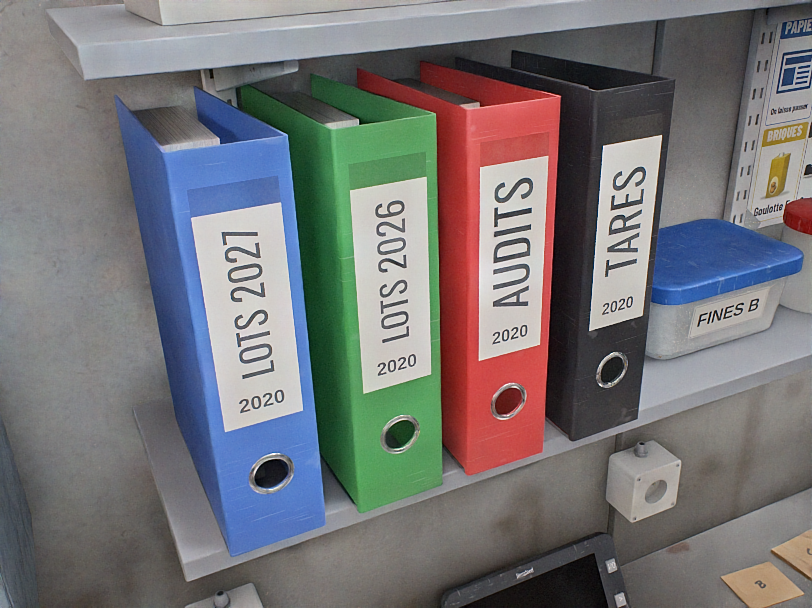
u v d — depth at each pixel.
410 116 0.550
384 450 0.611
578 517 1.161
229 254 0.496
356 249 0.533
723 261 0.824
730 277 0.785
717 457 1.253
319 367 0.634
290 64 0.510
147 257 0.661
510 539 1.115
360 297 0.549
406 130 0.516
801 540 1.278
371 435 0.599
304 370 0.552
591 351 0.667
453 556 1.078
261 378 0.540
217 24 0.493
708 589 1.201
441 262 0.619
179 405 0.690
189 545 0.600
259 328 0.525
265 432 0.558
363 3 0.545
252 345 0.527
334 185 0.511
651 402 0.751
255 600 0.918
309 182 0.553
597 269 0.634
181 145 0.525
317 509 0.604
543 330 0.634
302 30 0.475
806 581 1.210
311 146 0.533
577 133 0.597
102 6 0.626
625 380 0.700
